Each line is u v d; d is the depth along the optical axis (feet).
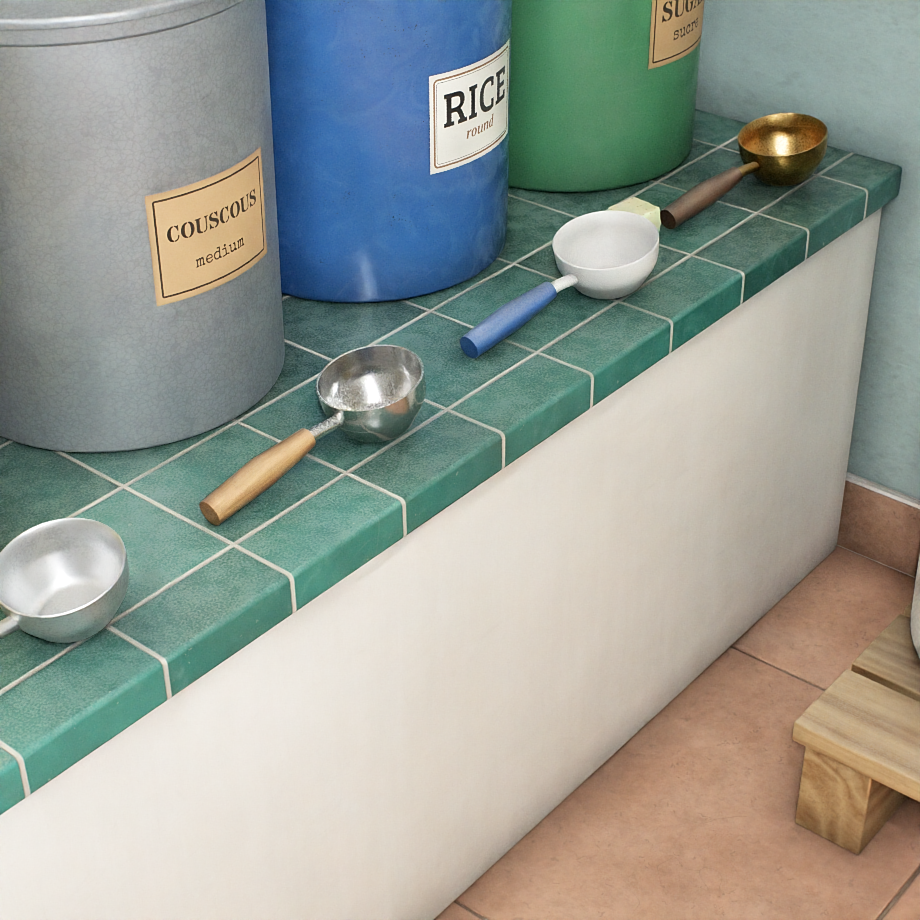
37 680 3.044
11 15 3.112
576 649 4.436
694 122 5.197
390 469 3.606
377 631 3.674
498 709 4.219
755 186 4.798
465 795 4.241
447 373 3.940
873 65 4.864
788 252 4.513
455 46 3.945
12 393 3.617
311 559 3.344
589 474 4.166
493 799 4.366
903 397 5.292
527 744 4.407
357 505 3.496
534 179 4.752
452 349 4.034
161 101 3.284
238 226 3.560
